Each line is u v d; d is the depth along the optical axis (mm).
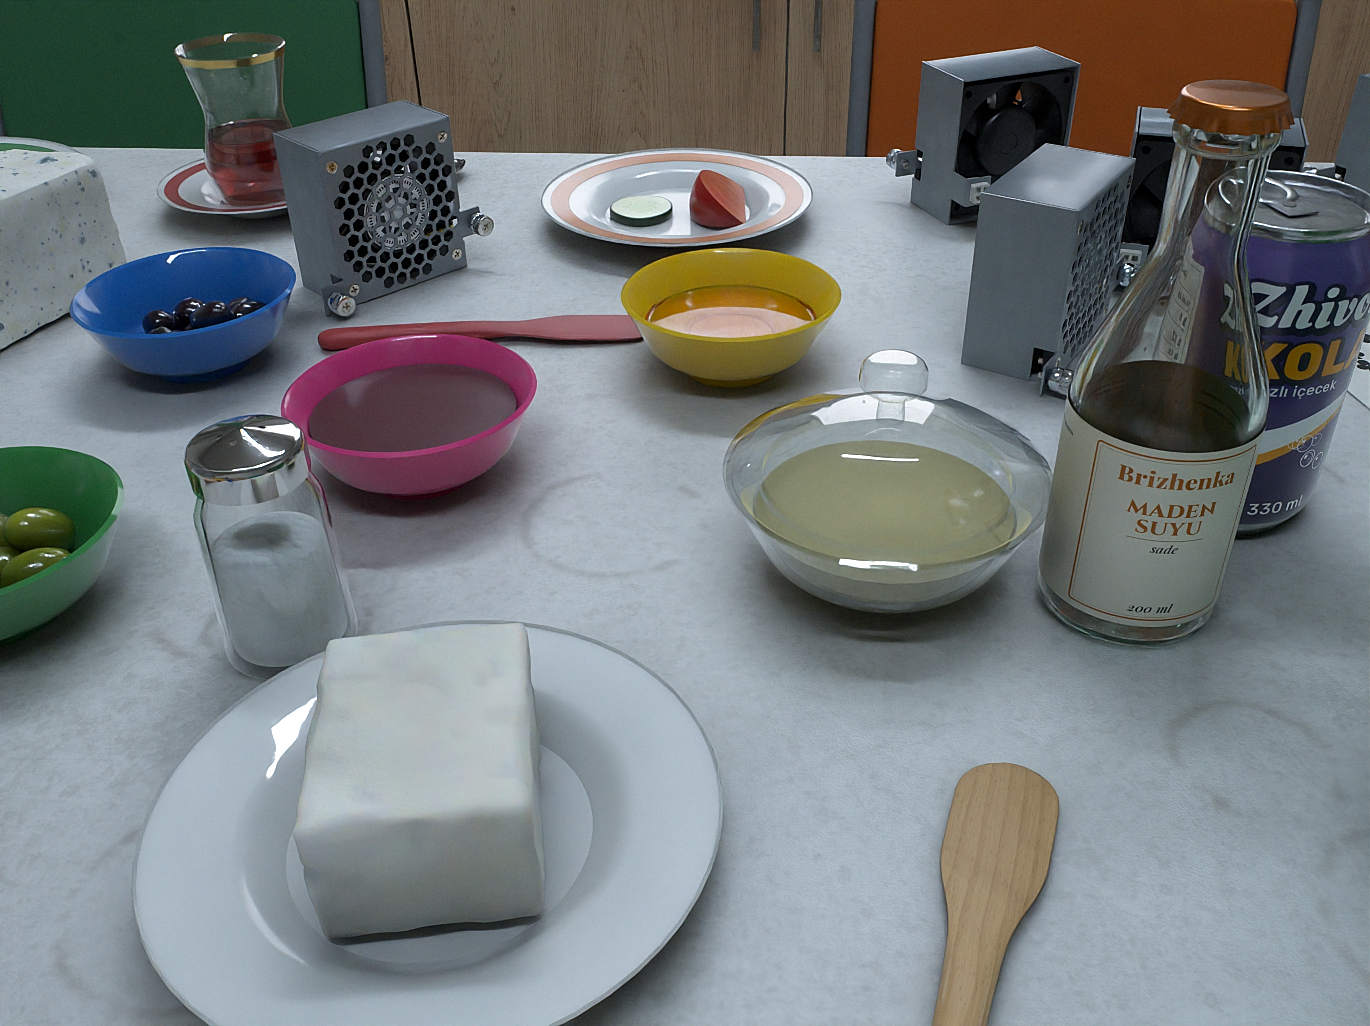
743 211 689
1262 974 301
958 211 694
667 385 548
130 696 389
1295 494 433
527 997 283
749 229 656
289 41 936
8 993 303
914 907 319
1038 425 514
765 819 344
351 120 612
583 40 1994
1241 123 317
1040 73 672
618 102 2044
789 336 510
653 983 302
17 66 953
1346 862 328
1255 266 390
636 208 698
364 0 920
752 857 333
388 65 2044
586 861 326
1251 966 303
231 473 354
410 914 301
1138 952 307
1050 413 522
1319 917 314
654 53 1995
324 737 305
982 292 537
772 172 726
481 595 428
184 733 375
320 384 491
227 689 391
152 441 517
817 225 697
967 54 897
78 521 441
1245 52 871
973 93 658
